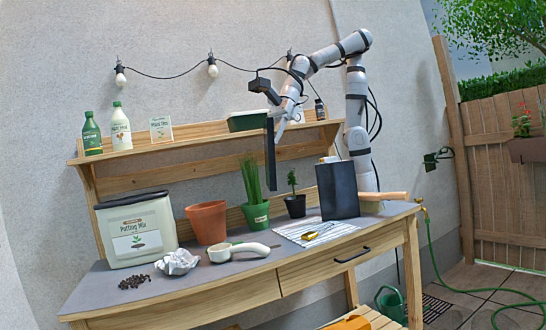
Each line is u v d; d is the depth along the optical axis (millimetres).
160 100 1094
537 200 1315
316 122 1187
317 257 784
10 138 822
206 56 1185
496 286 1388
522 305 1111
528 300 1124
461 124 1769
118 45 1028
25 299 777
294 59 978
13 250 793
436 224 1748
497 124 1525
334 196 968
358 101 1081
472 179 1750
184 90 1138
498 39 5757
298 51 1380
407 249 956
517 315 1057
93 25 982
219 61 1208
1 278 658
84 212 942
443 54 1720
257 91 885
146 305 564
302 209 1112
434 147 1779
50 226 877
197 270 711
